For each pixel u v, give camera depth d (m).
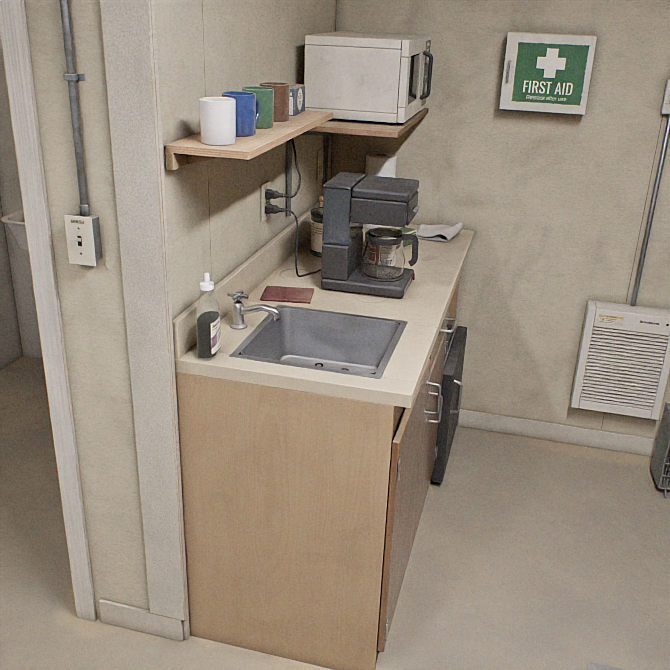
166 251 1.784
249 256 2.358
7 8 1.639
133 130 1.672
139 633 2.271
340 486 1.926
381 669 2.179
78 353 1.956
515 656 2.238
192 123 1.854
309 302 2.281
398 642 2.272
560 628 2.344
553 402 3.288
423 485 2.601
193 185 1.906
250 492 2.008
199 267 2.007
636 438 3.240
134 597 2.241
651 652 2.269
